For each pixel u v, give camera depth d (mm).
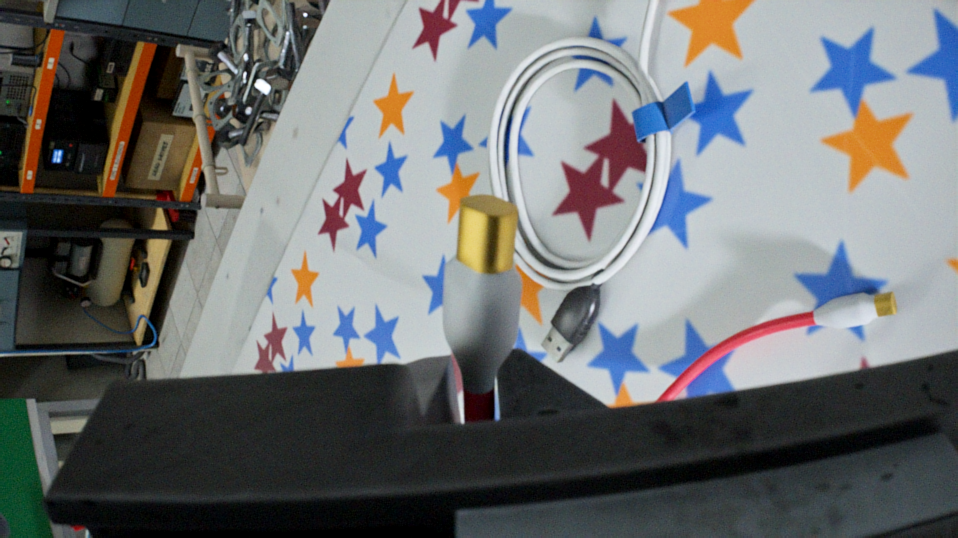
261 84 1093
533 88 318
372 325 413
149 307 2910
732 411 51
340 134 447
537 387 97
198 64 2335
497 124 331
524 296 323
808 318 217
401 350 391
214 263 2600
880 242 206
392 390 59
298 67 1043
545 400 94
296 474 51
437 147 373
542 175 317
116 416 59
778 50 233
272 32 1186
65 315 2963
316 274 463
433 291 372
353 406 57
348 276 433
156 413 59
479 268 88
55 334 2855
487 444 52
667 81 269
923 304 194
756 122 240
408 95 393
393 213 400
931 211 193
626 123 283
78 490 50
